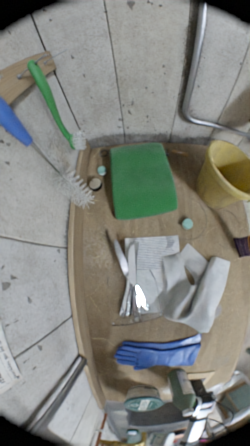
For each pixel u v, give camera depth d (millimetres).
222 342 271
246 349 748
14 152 141
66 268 316
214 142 276
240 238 324
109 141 490
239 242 326
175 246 378
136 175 388
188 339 291
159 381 247
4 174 129
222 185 258
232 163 328
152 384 244
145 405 149
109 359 294
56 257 277
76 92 247
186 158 453
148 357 274
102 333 325
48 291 222
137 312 312
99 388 224
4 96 62
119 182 383
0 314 90
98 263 383
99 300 355
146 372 268
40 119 185
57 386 102
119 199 372
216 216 391
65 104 268
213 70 143
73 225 345
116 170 393
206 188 341
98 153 486
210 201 366
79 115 340
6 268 129
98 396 186
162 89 258
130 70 197
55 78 171
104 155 479
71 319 282
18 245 163
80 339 263
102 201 431
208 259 360
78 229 374
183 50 109
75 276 321
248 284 318
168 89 255
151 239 388
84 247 398
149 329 321
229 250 359
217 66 123
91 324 335
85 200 324
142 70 196
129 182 383
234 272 339
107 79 222
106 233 404
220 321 300
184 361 256
